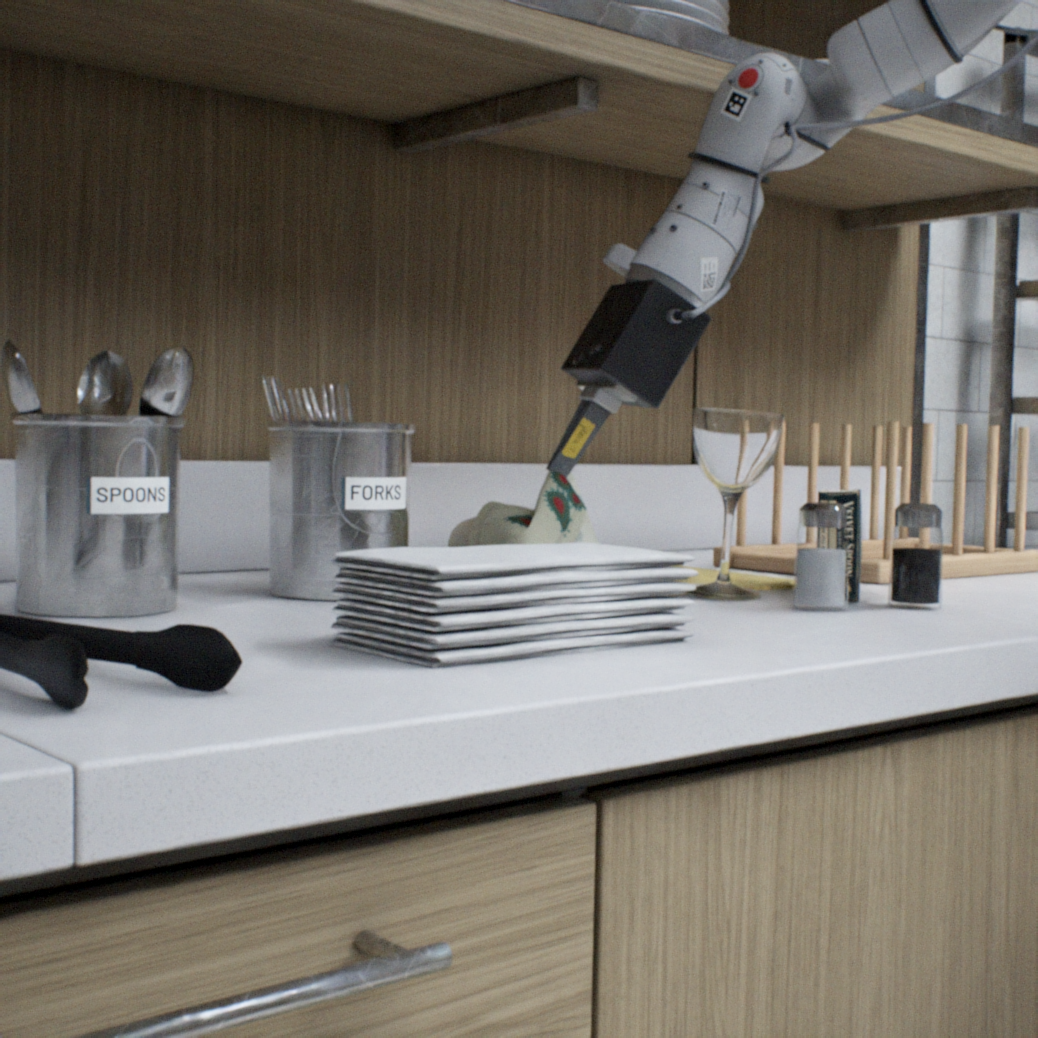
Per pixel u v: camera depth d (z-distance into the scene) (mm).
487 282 1511
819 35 1835
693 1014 806
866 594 1239
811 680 826
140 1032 544
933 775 945
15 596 1087
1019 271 2163
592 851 749
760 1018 844
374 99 1320
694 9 1272
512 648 819
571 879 740
